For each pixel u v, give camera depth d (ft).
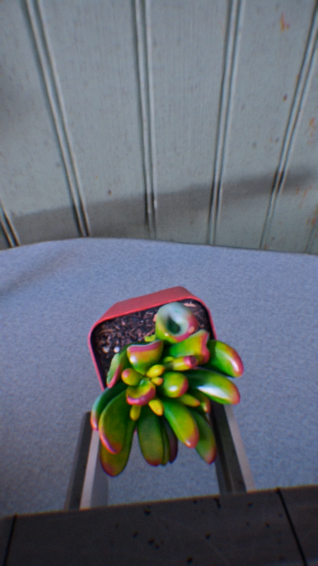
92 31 1.269
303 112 1.702
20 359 1.368
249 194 1.979
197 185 1.850
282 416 1.264
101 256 1.574
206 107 1.568
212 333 0.728
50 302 1.476
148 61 1.388
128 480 1.179
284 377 1.326
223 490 0.530
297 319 1.429
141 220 1.922
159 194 1.832
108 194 1.758
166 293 0.810
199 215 1.997
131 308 0.727
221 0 1.299
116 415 0.593
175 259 1.563
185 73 1.446
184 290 0.803
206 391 0.607
